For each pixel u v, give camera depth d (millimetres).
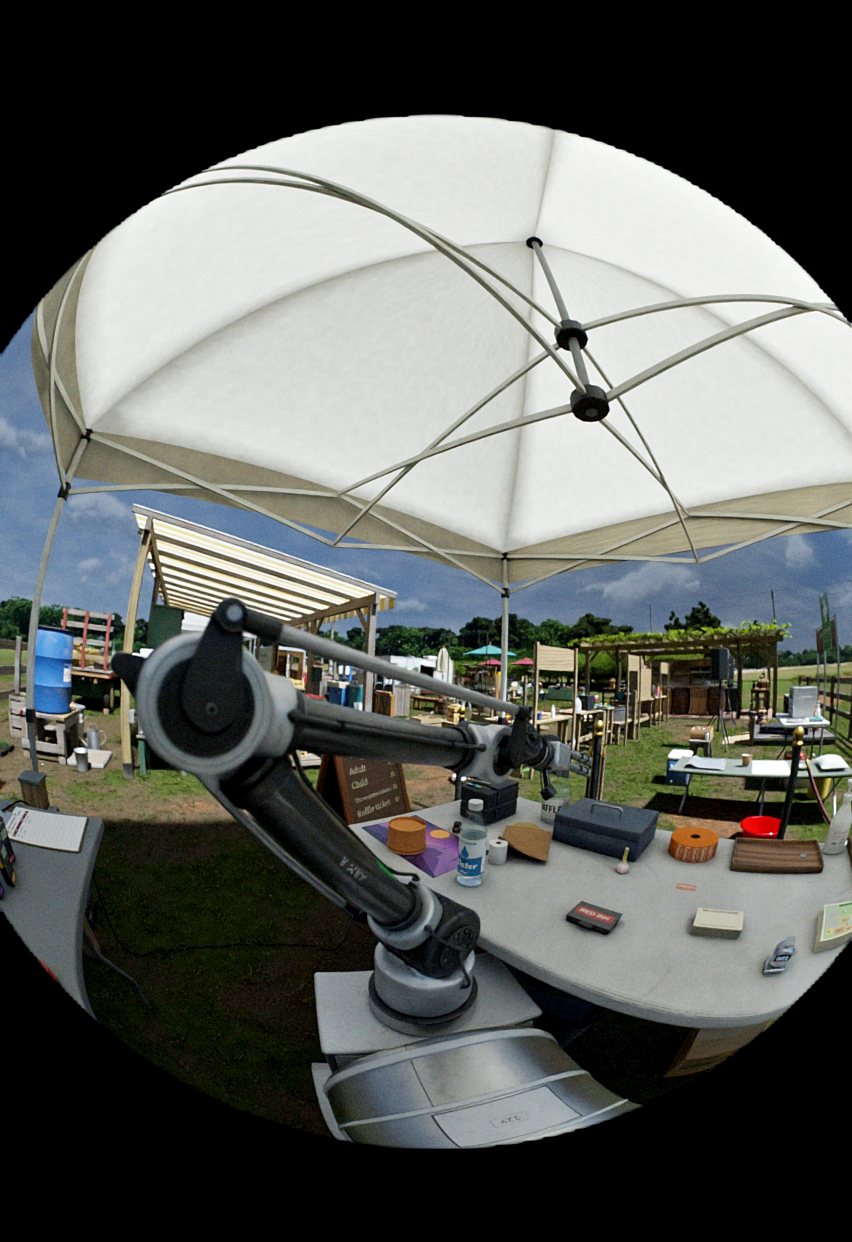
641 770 4026
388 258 772
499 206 534
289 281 721
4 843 185
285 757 300
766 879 436
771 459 999
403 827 894
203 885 1266
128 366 687
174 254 335
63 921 183
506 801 1124
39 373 289
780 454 946
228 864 1572
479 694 430
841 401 464
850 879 203
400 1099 144
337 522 1715
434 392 1304
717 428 1055
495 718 4471
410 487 1779
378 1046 284
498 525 2264
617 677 11398
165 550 3734
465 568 2233
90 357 505
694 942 350
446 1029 328
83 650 4200
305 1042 512
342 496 1687
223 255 453
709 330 735
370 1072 205
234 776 291
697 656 16878
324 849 307
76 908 245
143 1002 351
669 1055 271
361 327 985
